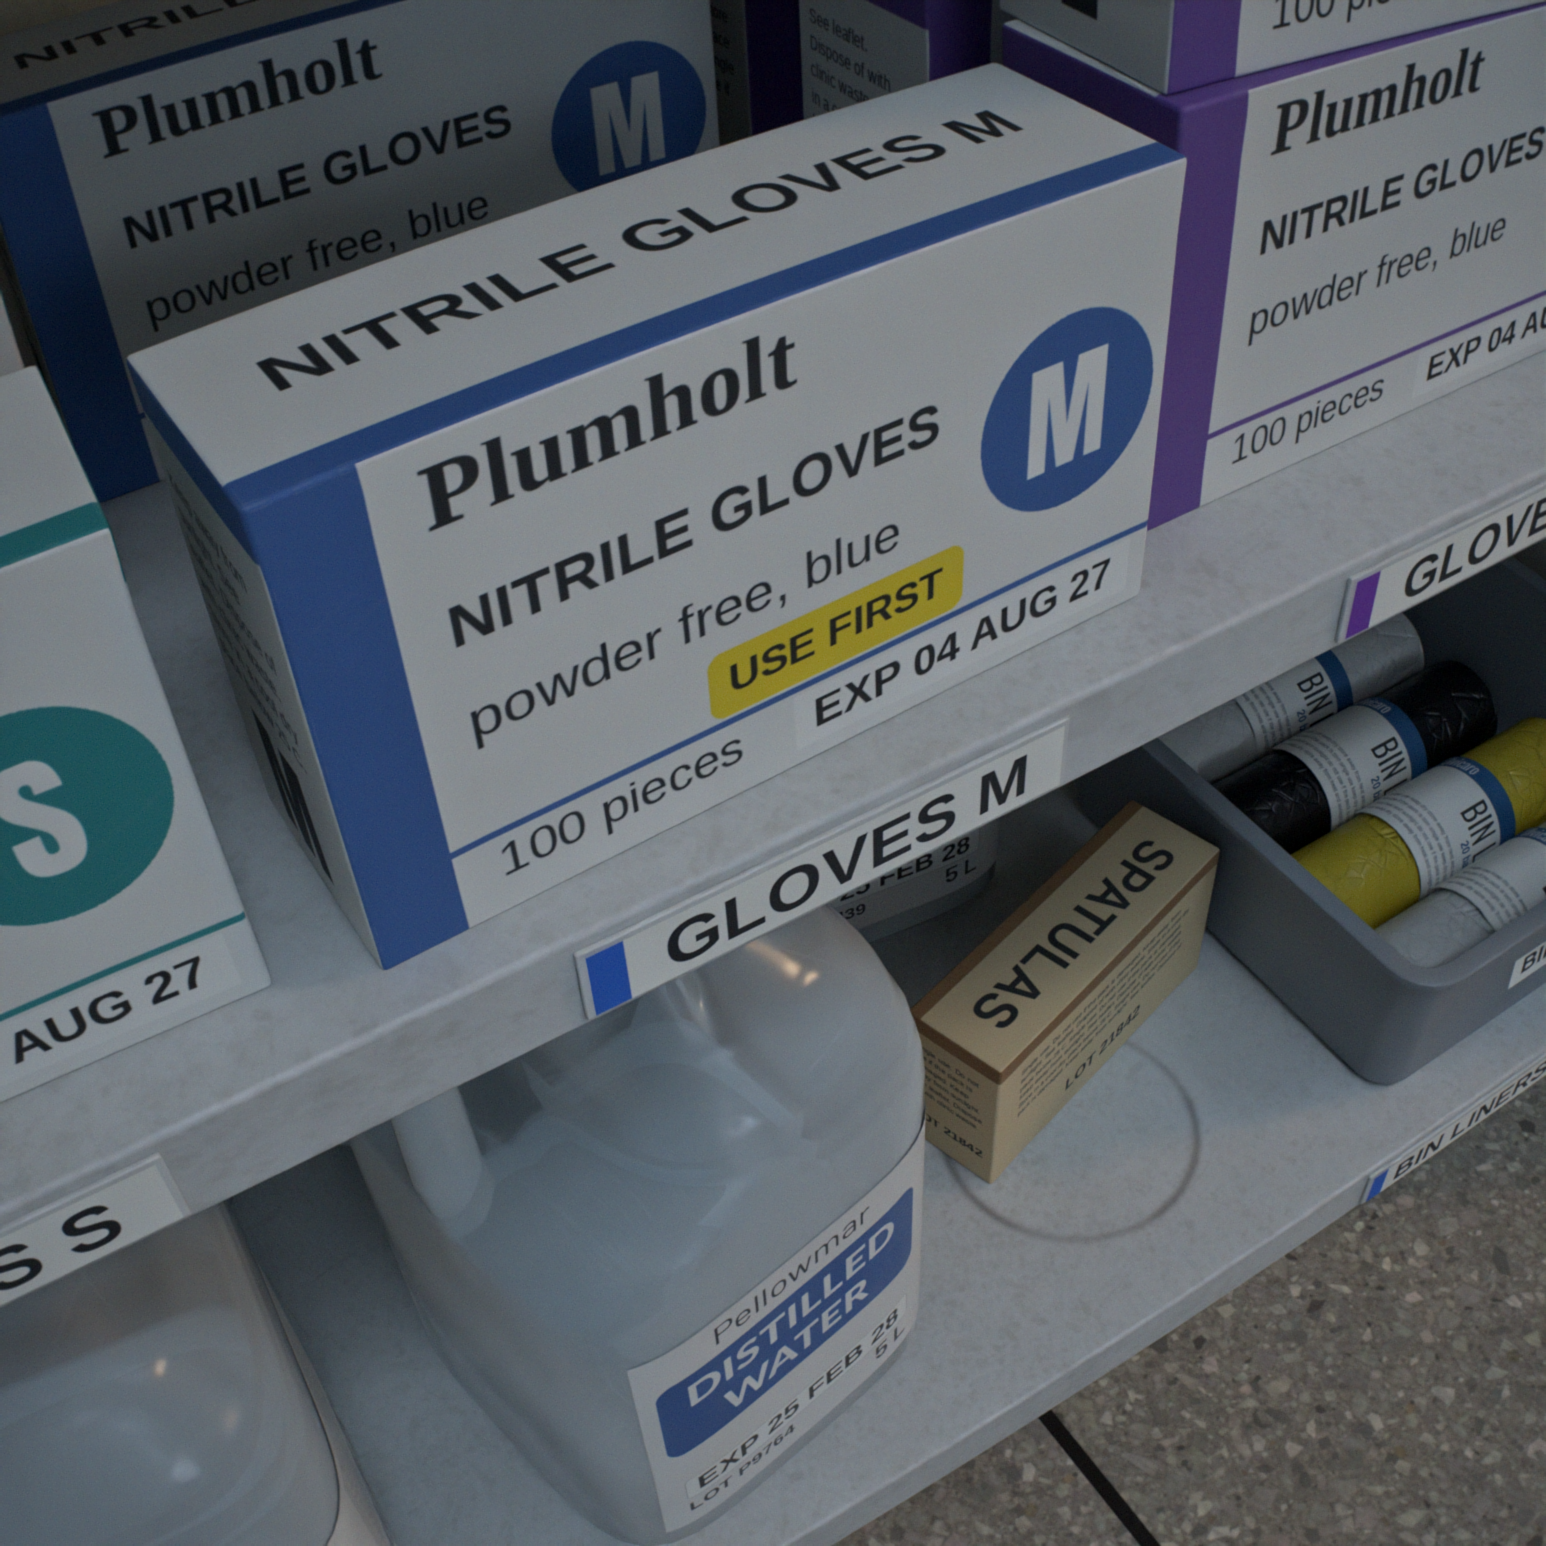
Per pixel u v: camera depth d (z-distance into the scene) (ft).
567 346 1.063
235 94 1.493
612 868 1.307
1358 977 2.530
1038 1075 2.500
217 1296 1.652
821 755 1.380
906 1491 2.312
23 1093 1.181
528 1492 2.269
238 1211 2.594
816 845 1.337
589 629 1.166
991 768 1.396
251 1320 1.679
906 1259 2.177
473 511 1.057
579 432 1.066
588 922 1.271
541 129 1.664
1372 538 1.544
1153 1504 2.637
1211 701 1.526
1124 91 1.319
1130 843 2.659
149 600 1.562
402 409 1.024
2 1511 1.468
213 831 1.130
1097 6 1.311
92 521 0.963
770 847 1.320
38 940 1.108
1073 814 3.094
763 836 1.323
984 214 1.162
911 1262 2.203
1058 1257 2.485
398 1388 2.382
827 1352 2.137
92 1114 1.167
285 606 1.017
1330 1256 2.925
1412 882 2.760
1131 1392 2.775
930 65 1.524
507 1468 2.294
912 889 2.824
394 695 1.104
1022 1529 2.623
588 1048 1.778
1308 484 1.604
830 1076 1.829
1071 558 1.417
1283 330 1.499
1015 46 1.406
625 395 1.069
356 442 1.002
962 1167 2.600
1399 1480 2.632
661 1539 2.163
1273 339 1.498
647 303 1.095
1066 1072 2.586
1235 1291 2.891
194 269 1.577
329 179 1.588
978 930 2.920
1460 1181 3.010
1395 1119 2.613
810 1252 1.944
